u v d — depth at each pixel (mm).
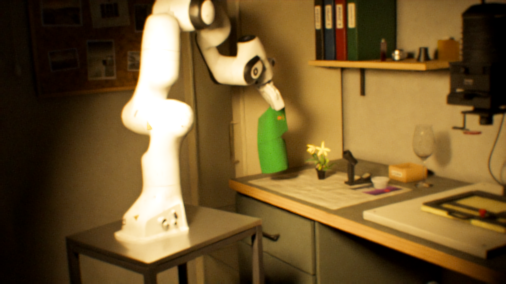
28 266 2890
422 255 1769
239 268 2710
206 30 2006
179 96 3174
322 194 2339
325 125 2926
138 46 3017
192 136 3099
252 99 2702
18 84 2766
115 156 3040
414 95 2595
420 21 2516
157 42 1801
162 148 1817
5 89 2741
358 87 2875
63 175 2920
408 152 2666
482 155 2351
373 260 2385
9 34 2720
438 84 2482
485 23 1812
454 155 2462
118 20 2950
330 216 2099
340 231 2280
